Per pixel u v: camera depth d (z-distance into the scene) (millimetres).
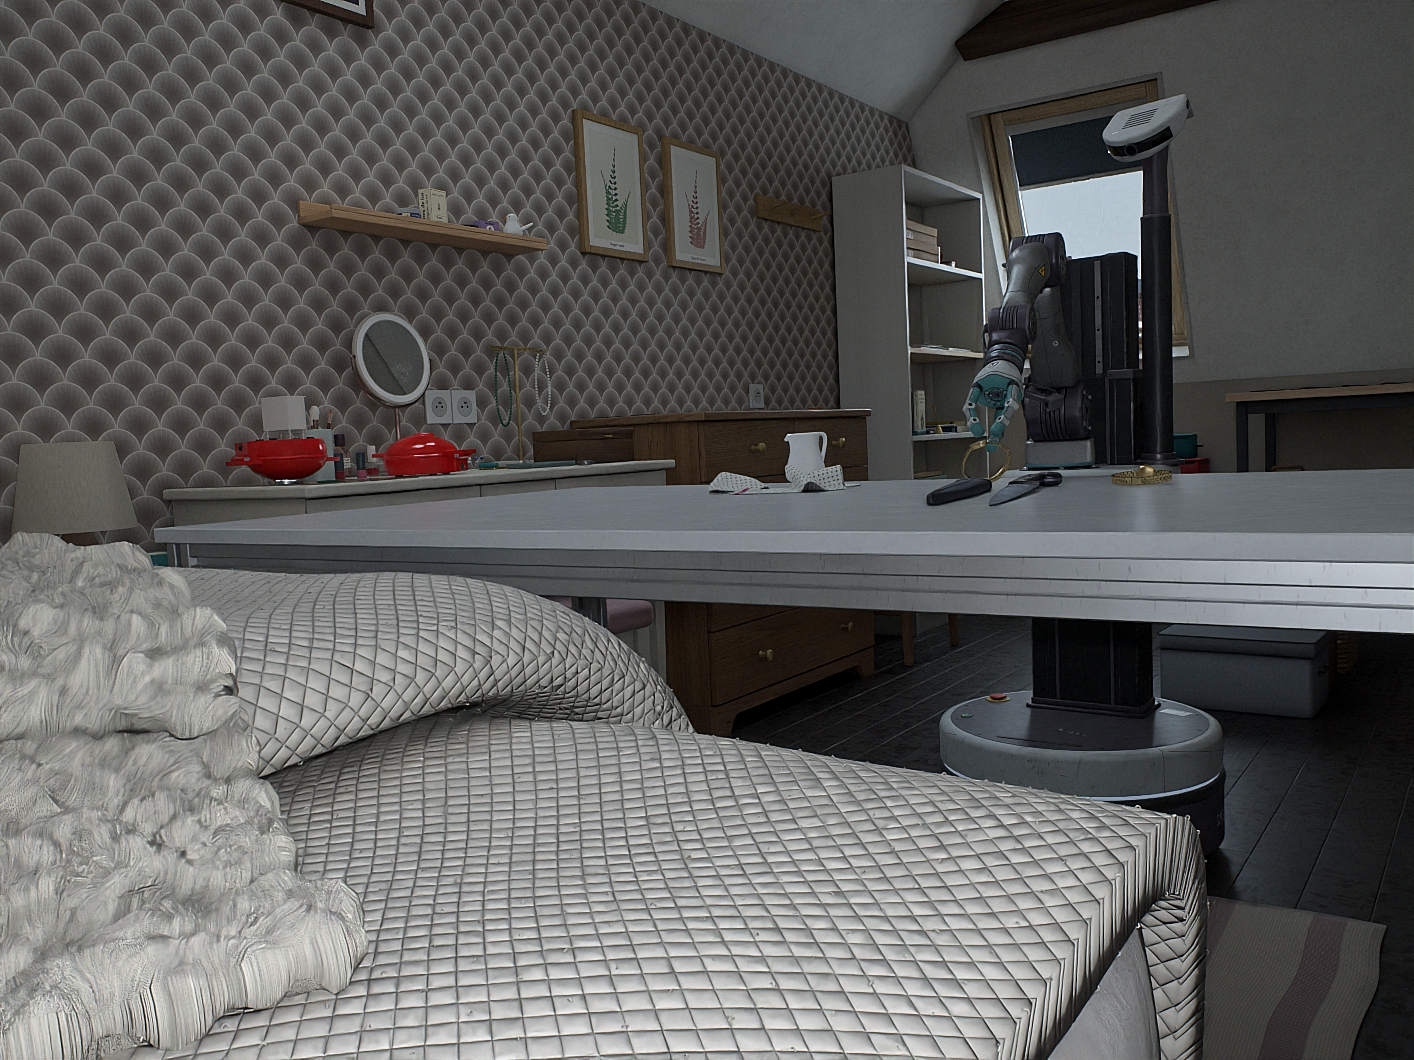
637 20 3549
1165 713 2231
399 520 1474
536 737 662
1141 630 2214
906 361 4425
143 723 513
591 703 803
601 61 3412
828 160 4538
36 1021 338
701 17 3776
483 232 2868
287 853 440
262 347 2501
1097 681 2252
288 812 587
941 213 5103
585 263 3362
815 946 418
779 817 537
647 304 3604
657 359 3648
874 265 4461
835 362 4602
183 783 495
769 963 404
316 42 2606
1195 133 4565
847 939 425
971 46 4732
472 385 3003
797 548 1019
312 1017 369
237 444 2284
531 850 524
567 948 411
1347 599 808
